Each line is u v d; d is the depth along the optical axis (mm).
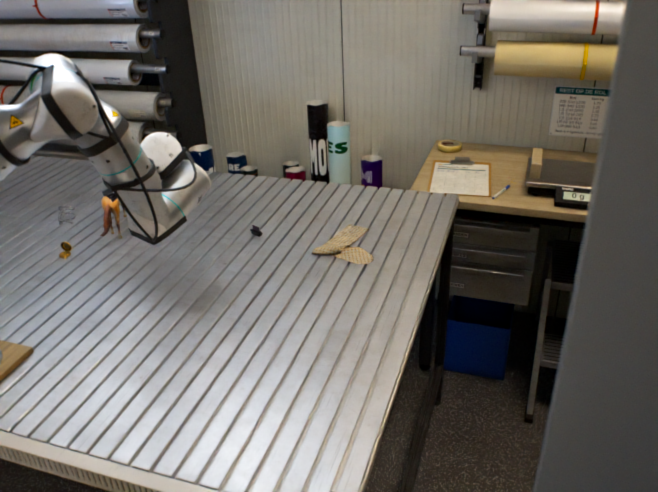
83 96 1058
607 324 606
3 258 1776
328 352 1343
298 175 2511
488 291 2352
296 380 1268
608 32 2086
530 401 2348
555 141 2538
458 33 2458
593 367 636
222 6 2731
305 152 2954
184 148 1420
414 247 1734
